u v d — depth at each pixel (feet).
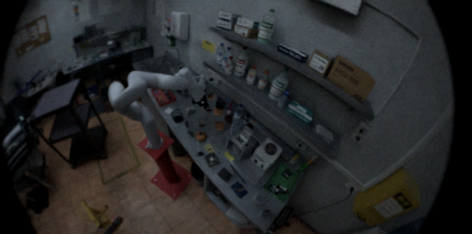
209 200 4.669
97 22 6.173
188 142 3.330
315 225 3.606
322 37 1.987
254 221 2.140
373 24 1.180
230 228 3.926
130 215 3.424
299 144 3.094
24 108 2.430
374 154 1.773
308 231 3.811
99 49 7.480
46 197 1.839
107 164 4.579
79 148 4.011
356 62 1.686
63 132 2.900
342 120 2.215
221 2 3.268
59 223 1.595
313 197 3.380
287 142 3.511
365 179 1.989
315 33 2.051
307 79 2.526
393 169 1.351
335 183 2.682
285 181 2.877
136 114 2.203
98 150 4.153
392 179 1.295
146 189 4.403
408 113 1.079
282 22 2.426
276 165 3.211
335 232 2.900
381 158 1.642
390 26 0.951
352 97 1.566
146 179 4.712
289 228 3.984
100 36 6.501
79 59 5.897
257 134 3.910
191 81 2.735
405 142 1.169
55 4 2.736
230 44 3.686
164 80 2.167
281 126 3.486
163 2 5.511
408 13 0.573
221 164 3.041
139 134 6.247
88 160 4.311
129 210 3.552
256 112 3.977
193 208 4.310
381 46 1.221
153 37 8.260
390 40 1.049
